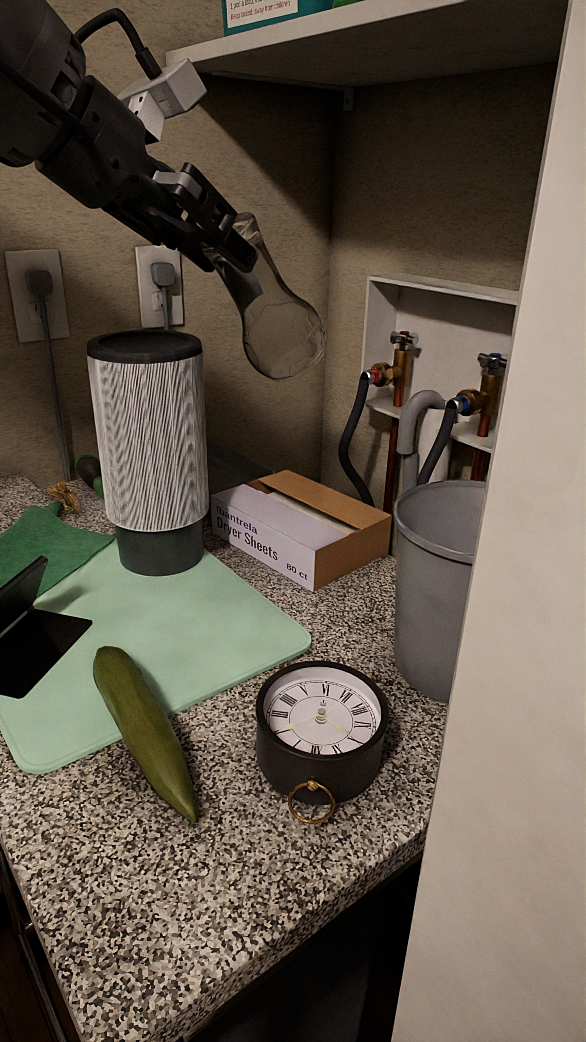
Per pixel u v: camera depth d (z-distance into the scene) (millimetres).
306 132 1030
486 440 926
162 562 696
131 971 359
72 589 682
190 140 926
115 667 516
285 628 630
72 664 577
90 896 396
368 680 498
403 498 558
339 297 1155
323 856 423
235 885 404
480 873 203
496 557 165
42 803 454
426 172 943
